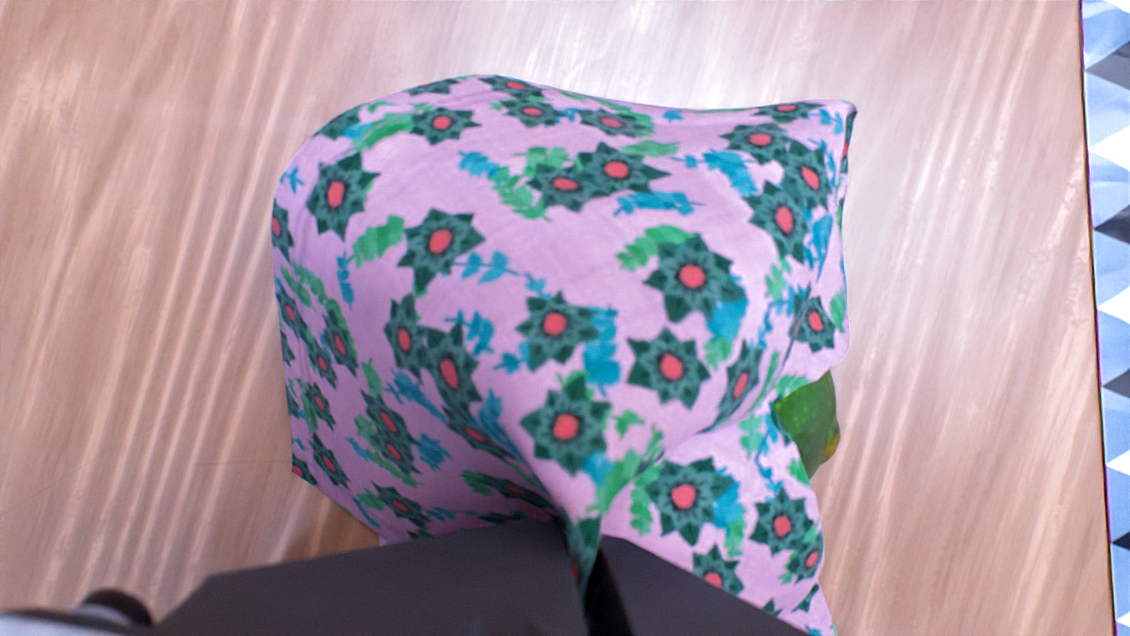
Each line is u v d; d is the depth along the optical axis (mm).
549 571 102
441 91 165
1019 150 225
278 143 220
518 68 221
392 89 220
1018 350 226
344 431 185
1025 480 227
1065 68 225
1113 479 227
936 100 224
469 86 167
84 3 217
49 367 219
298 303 173
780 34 223
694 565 160
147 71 218
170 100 219
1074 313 227
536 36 221
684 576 113
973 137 225
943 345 226
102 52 218
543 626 83
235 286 220
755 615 102
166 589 221
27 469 220
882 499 226
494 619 84
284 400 221
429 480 172
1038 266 226
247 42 219
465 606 84
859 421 226
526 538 114
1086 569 228
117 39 218
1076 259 226
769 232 147
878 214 225
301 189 160
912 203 225
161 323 220
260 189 220
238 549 222
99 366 220
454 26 220
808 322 174
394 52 220
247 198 220
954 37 224
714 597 106
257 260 220
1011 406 227
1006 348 226
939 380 226
